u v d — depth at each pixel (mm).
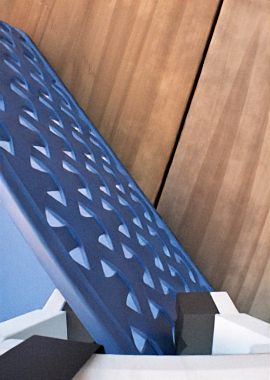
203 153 177
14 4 203
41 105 137
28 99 129
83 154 143
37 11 198
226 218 176
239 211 173
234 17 166
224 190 175
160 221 179
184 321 83
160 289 120
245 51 166
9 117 103
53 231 81
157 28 178
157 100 181
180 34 175
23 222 76
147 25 180
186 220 182
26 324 73
